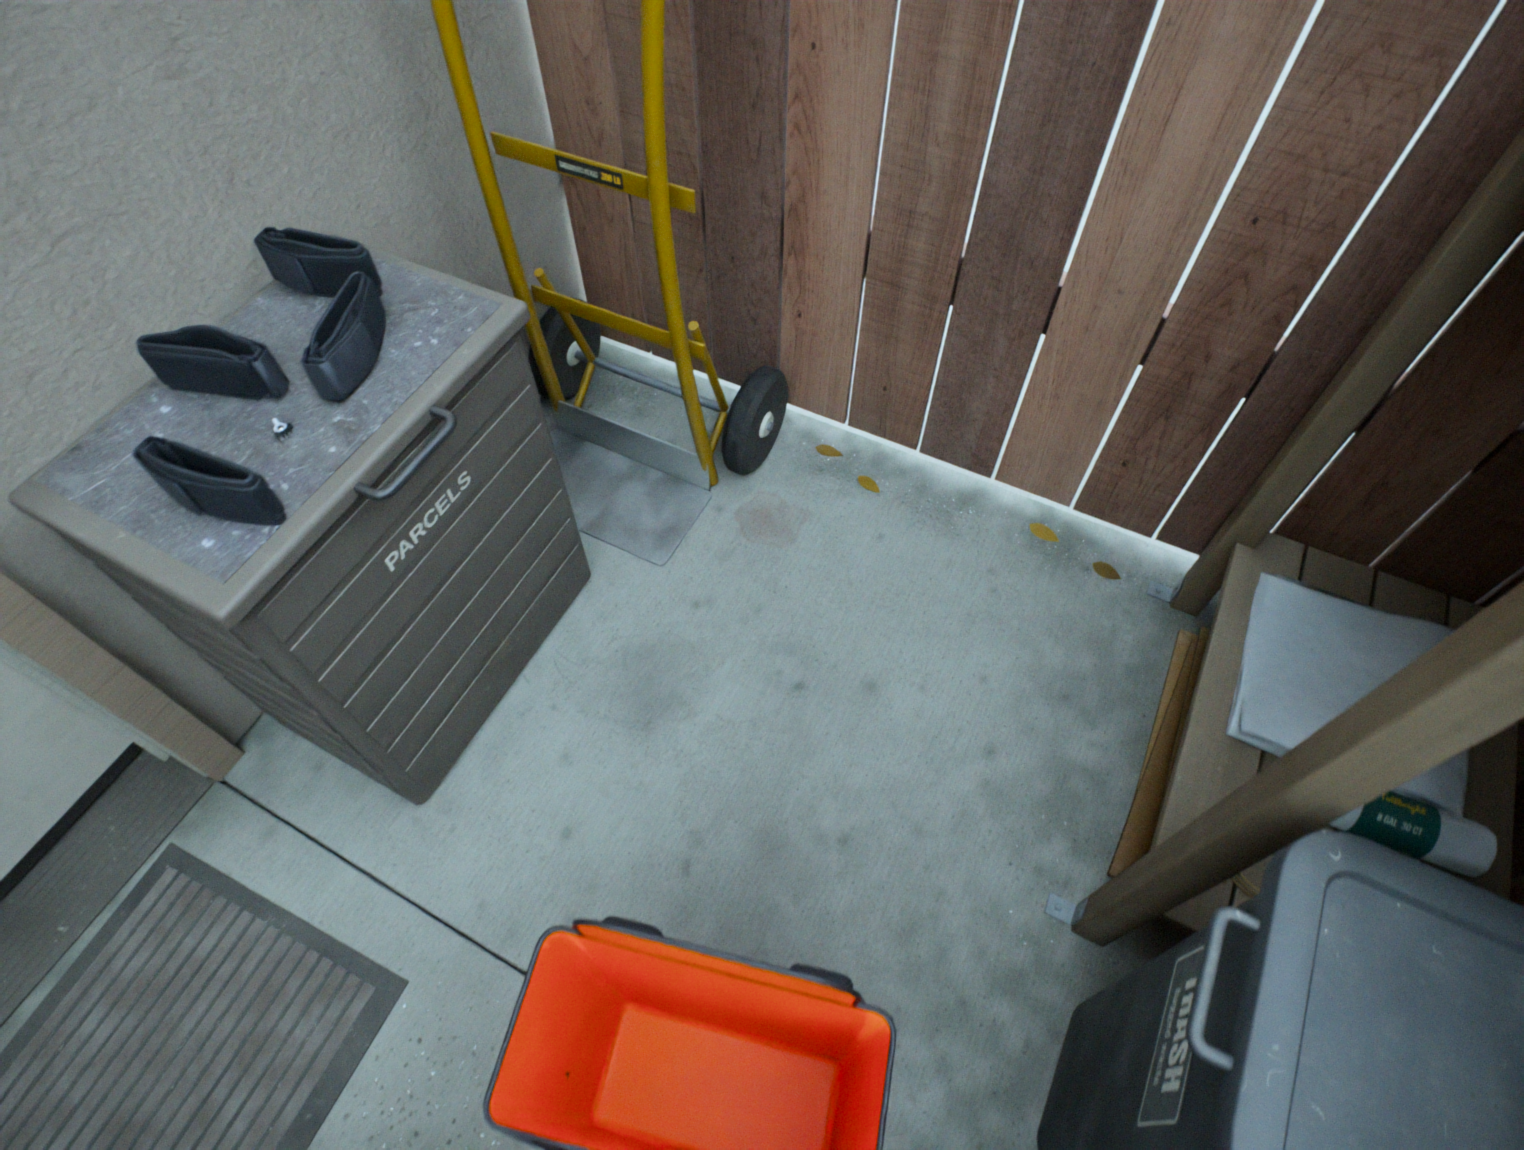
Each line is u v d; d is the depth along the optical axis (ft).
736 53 3.826
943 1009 3.646
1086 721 4.346
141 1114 3.482
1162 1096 2.311
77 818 4.179
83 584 3.322
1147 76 3.124
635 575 4.901
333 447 2.885
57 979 3.791
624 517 5.108
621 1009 3.654
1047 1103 3.413
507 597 4.083
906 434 5.156
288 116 3.332
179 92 2.941
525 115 4.512
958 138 3.637
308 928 3.878
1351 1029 1.864
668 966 2.465
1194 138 3.203
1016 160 3.584
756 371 4.866
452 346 3.142
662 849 4.049
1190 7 2.907
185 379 2.973
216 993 3.729
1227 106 3.074
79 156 2.746
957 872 3.957
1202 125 3.158
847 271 4.450
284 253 3.176
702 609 4.766
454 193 4.279
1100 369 4.161
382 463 2.904
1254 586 3.992
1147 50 3.062
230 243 3.322
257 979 3.755
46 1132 3.453
